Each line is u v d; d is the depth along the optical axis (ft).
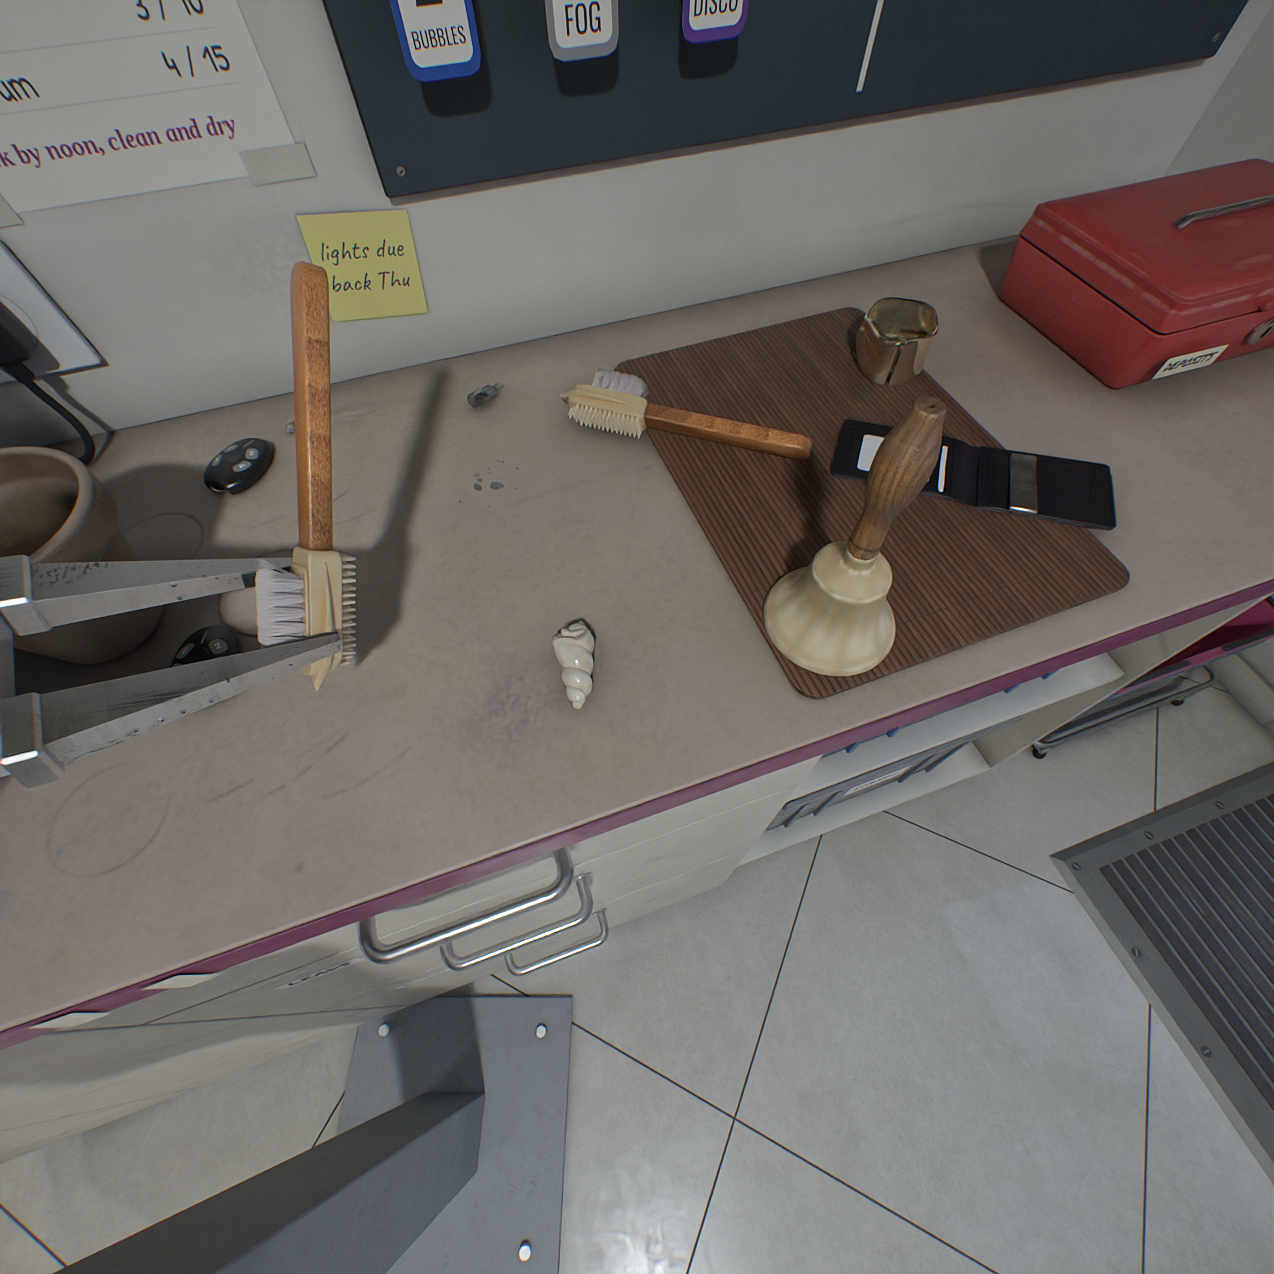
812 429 1.532
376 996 2.417
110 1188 3.017
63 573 0.863
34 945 0.947
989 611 1.232
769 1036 3.304
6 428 1.502
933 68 1.499
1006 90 1.603
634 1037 3.312
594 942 2.479
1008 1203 2.932
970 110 1.654
